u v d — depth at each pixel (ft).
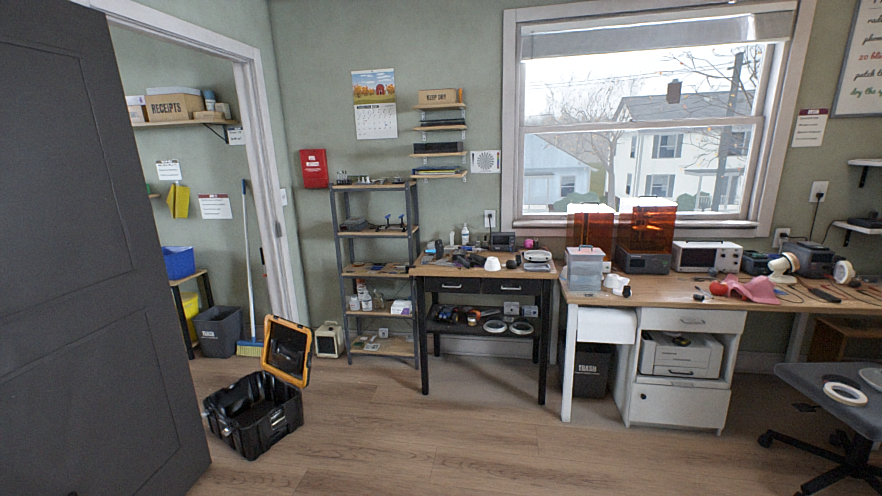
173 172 9.223
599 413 6.953
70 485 4.032
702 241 6.997
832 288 6.034
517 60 7.229
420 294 7.041
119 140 4.586
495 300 8.621
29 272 3.672
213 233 9.499
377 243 8.768
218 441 6.632
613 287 6.364
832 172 6.798
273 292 8.634
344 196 8.463
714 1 6.402
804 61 6.443
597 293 6.194
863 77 6.337
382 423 6.912
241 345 9.344
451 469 5.876
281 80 8.148
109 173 4.450
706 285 6.349
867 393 4.906
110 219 4.473
